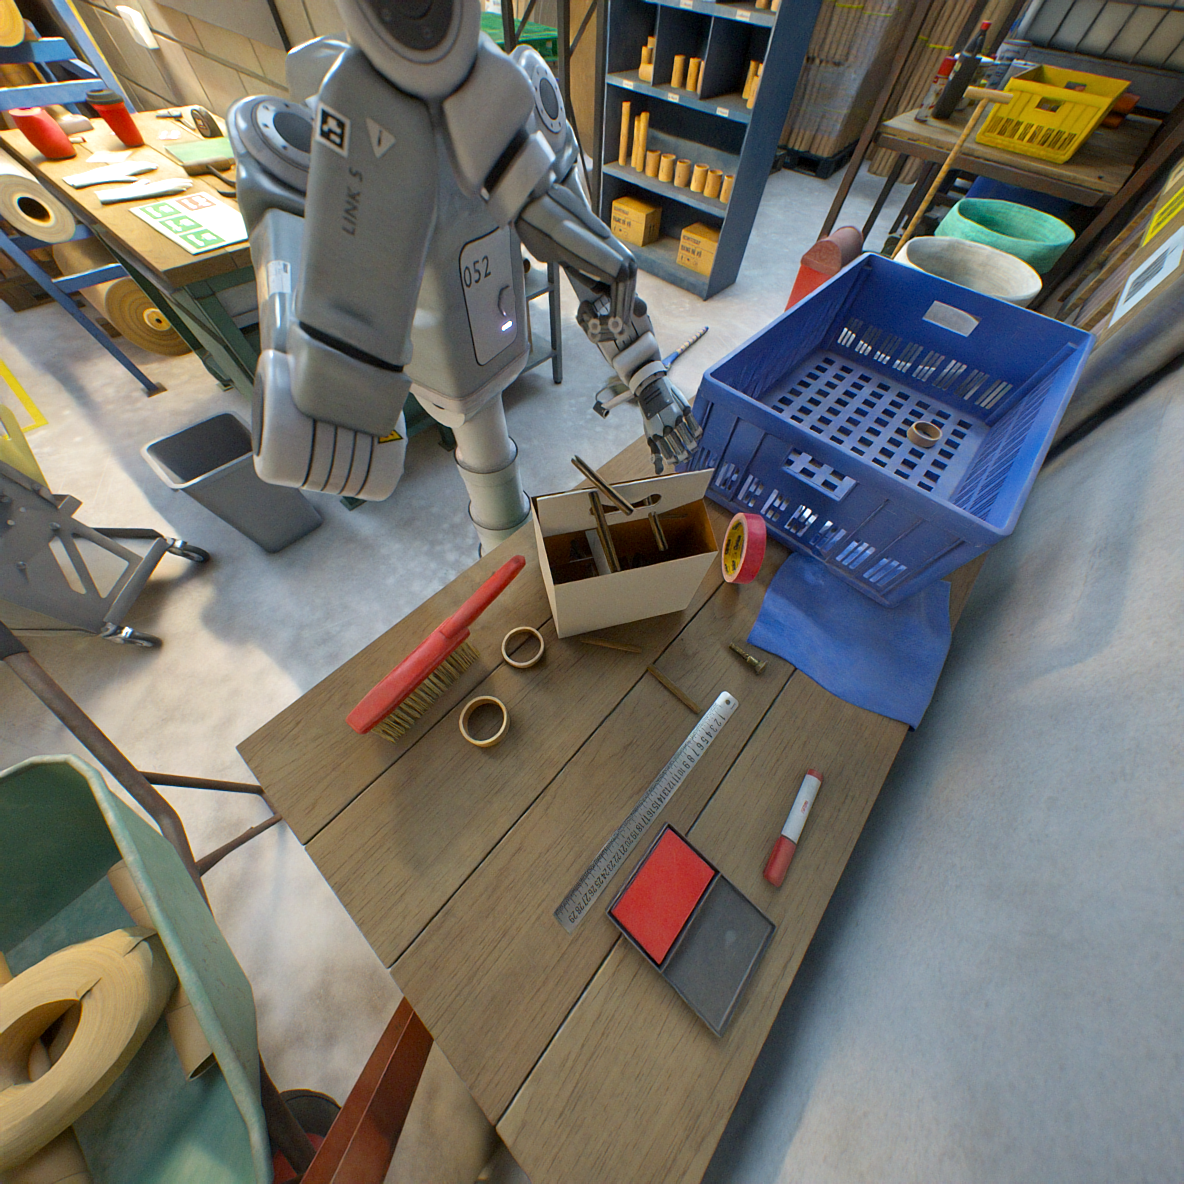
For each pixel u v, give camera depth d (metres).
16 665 0.753
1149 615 0.402
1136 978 0.241
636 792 0.455
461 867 0.412
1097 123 1.790
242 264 0.983
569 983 0.373
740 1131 0.393
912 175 4.064
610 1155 0.323
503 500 0.755
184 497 1.640
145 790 0.810
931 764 0.523
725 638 0.556
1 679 1.253
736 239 2.513
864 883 0.479
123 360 1.806
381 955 0.375
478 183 0.193
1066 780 0.359
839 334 0.881
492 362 0.521
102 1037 0.539
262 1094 0.651
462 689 0.502
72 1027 0.601
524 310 0.530
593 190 3.000
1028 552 0.681
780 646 0.553
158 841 0.718
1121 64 2.452
